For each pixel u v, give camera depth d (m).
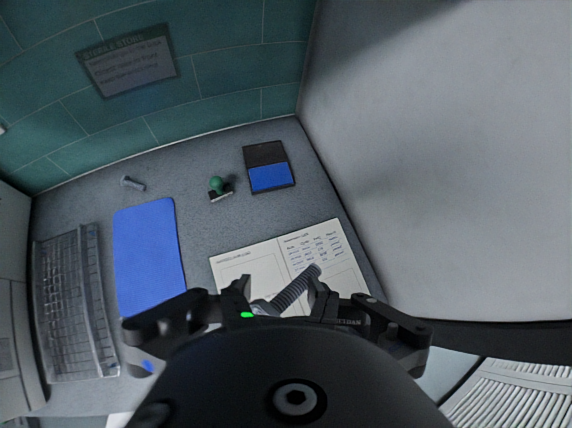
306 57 0.466
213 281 0.393
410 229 0.338
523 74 0.122
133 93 0.339
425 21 0.190
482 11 0.129
